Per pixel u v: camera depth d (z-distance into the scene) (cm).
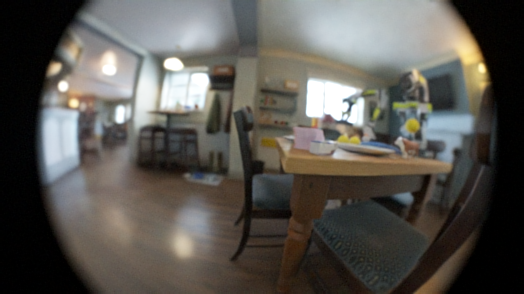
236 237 78.9
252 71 179.6
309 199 31.3
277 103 230.3
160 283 29.7
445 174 79.7
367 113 237.8
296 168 25.4
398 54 124.9
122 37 88.5
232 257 57.5
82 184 60.1
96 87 219.5
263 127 227.0
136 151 176.4
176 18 102.5
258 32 144.9
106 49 95.3
